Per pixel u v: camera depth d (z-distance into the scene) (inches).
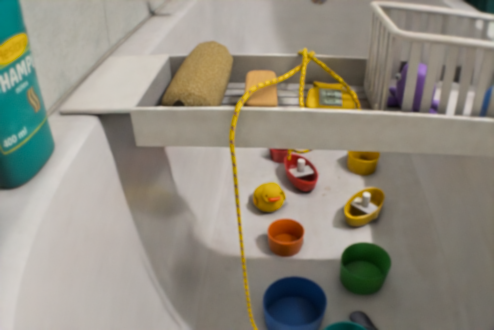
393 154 43.38
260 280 30.69
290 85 21.52
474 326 24.13
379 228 34.67
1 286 9.41
